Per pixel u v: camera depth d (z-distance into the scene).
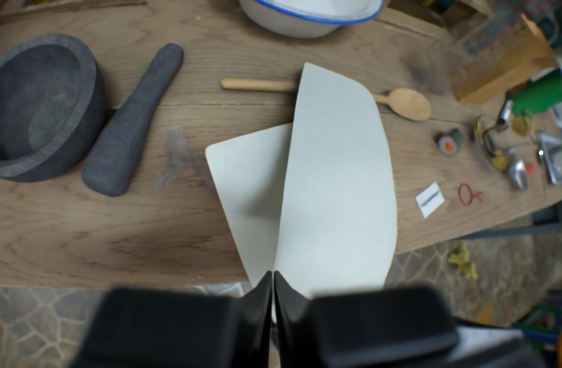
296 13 0.218
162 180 0.215
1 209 0.158
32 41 0.136
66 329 0.755
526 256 1.674
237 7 0.289
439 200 0.298
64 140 0.134
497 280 1.485
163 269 0.197
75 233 0.180
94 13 0.231
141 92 0.196
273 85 0.258
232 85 0.247
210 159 0.172
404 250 0.267
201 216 0.217
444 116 0.347
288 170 0.154
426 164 0.308
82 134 0.150
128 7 0.246
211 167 0.173
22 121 0.162
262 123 0.256
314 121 0.203
